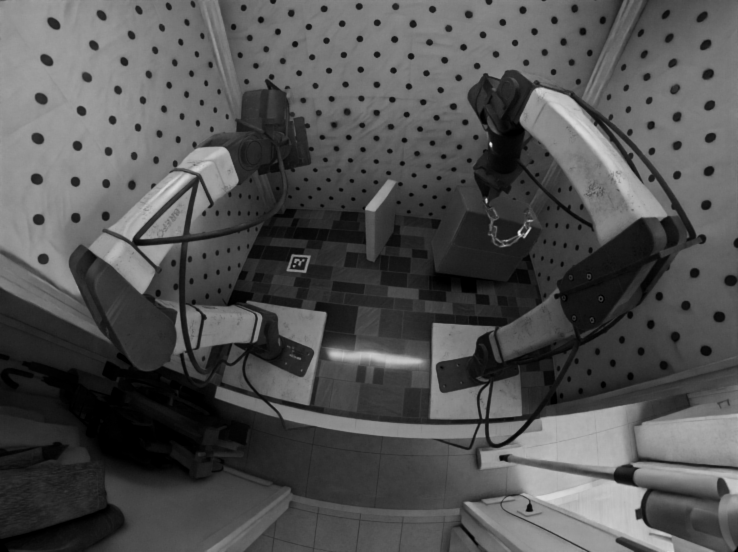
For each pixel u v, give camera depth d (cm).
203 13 26.9
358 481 87.7
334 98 48.4
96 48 13.7
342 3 29.8
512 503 68.9
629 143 14.8
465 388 46.5
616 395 25.9
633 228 11.5
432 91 44.5
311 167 66.0
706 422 44.4
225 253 58.2
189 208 19.6
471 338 53.8
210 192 23.7
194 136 39.0
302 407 46.7
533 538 39.1
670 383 17.1
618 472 29.1
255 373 49.1
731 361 10.0
